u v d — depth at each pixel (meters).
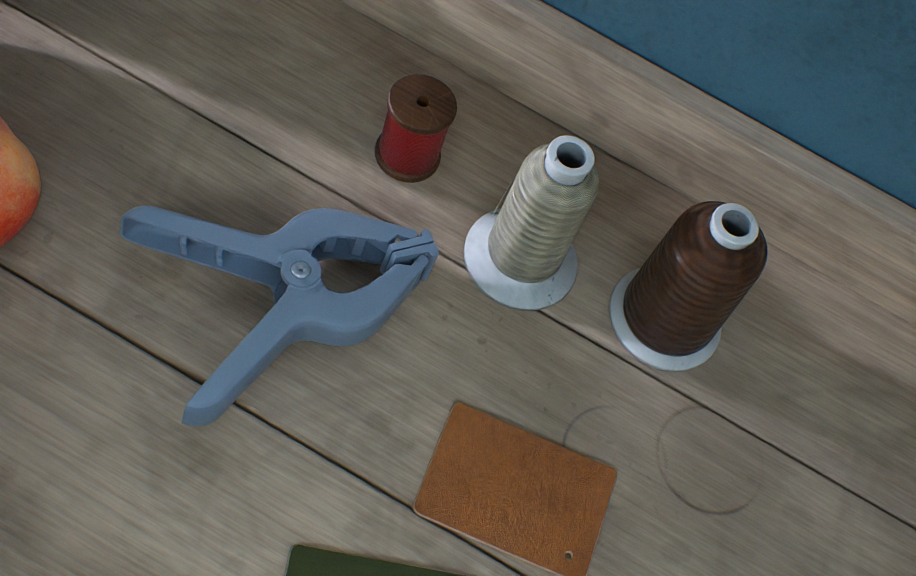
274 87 0.785
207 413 0.639
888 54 0.684
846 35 0.687
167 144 0.747
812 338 0.781
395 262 0.713
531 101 0.812
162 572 0.625
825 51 0.702
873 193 0.749
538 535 0.674
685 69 0.761
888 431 0.759
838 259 0.787
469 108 0.811
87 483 0.639
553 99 0.801
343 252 0.730
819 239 0.781
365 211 0.755
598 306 0.758
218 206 0.734
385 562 0.649
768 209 0.783
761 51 0.723
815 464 0.737
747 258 0.673
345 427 0.684
